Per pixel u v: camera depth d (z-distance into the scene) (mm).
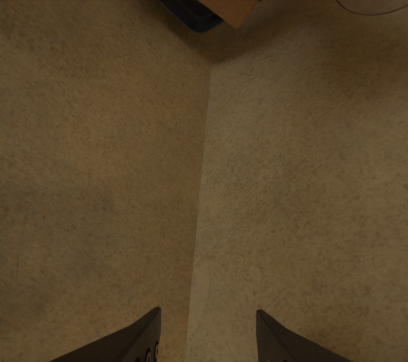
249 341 410
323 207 405
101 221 405
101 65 446
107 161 428
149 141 491
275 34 563
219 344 437
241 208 489
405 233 334
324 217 400
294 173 449
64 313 348
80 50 424
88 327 366
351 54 448
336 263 372
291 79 506
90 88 426
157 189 486
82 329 360
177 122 547
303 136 458
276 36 560
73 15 424
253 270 441
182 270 495
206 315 467
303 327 372
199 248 518
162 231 479
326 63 472
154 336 130
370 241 355
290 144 469
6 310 305
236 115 561
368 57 429
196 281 500
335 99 443
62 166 378
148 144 488
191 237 523
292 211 432
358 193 381
